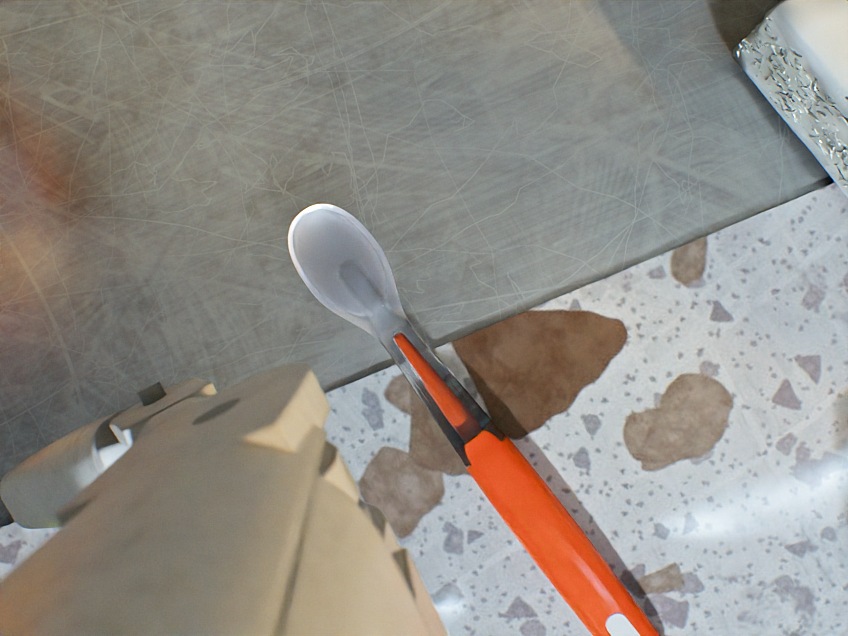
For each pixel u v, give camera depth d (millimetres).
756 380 161
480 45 169
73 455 85
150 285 174
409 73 170
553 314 165
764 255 162
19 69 178
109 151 175
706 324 162
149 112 175
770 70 153
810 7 137
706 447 162
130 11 176
